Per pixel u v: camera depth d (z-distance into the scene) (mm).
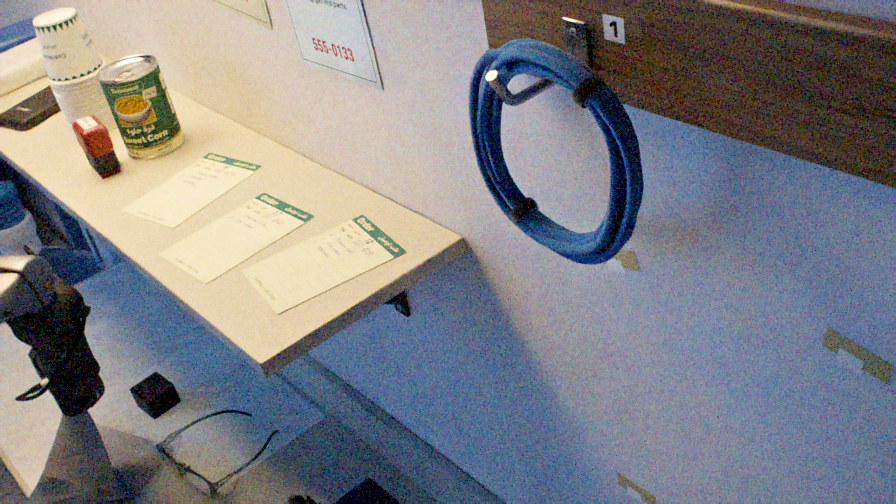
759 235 663
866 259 603
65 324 1190
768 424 752
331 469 1431
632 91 663
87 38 1275
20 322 1161
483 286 990
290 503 1350
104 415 1616
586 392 936
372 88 968
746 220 665
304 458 1459
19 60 1515
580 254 718
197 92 1341
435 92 884
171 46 1333
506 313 981
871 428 670
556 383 972
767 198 641
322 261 972
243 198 1106
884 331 620
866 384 654
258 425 1534
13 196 2001
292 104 1127
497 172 759
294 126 1152
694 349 777
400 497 1365
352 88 999
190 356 1709
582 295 861
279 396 1582
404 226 1002
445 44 836
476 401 1135
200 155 1215
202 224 1074
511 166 849
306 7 988
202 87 1318
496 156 754
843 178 587
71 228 2313
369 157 1044
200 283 978
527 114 795
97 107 1297
